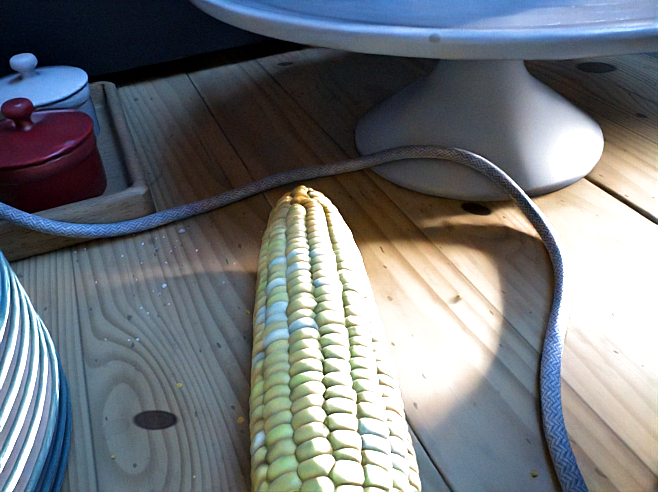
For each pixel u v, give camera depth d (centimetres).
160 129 40.2
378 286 26.0
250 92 44.1
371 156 32.5
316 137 37.6
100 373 23.2
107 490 19.2
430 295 25.3
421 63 46.1
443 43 17.6
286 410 16.0
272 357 17.6
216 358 23.4
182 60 50.6
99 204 29.3
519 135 30.9
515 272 26.1
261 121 40.0
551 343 21.8
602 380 21.2
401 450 15.6
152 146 38.3
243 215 31.2
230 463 19.6
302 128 38.7
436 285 25.8
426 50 18.0
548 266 26.2
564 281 24.4
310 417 15.3
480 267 26.5
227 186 33.6
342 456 14.6
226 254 28.6
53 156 28.9
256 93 43.8
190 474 19.4
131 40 44.4
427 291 25.5
